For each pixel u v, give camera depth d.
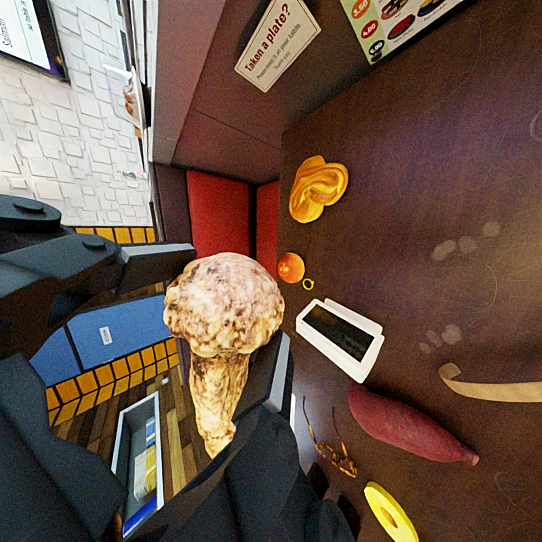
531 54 0.156
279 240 0.505
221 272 0.070
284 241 0.487
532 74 0.157
